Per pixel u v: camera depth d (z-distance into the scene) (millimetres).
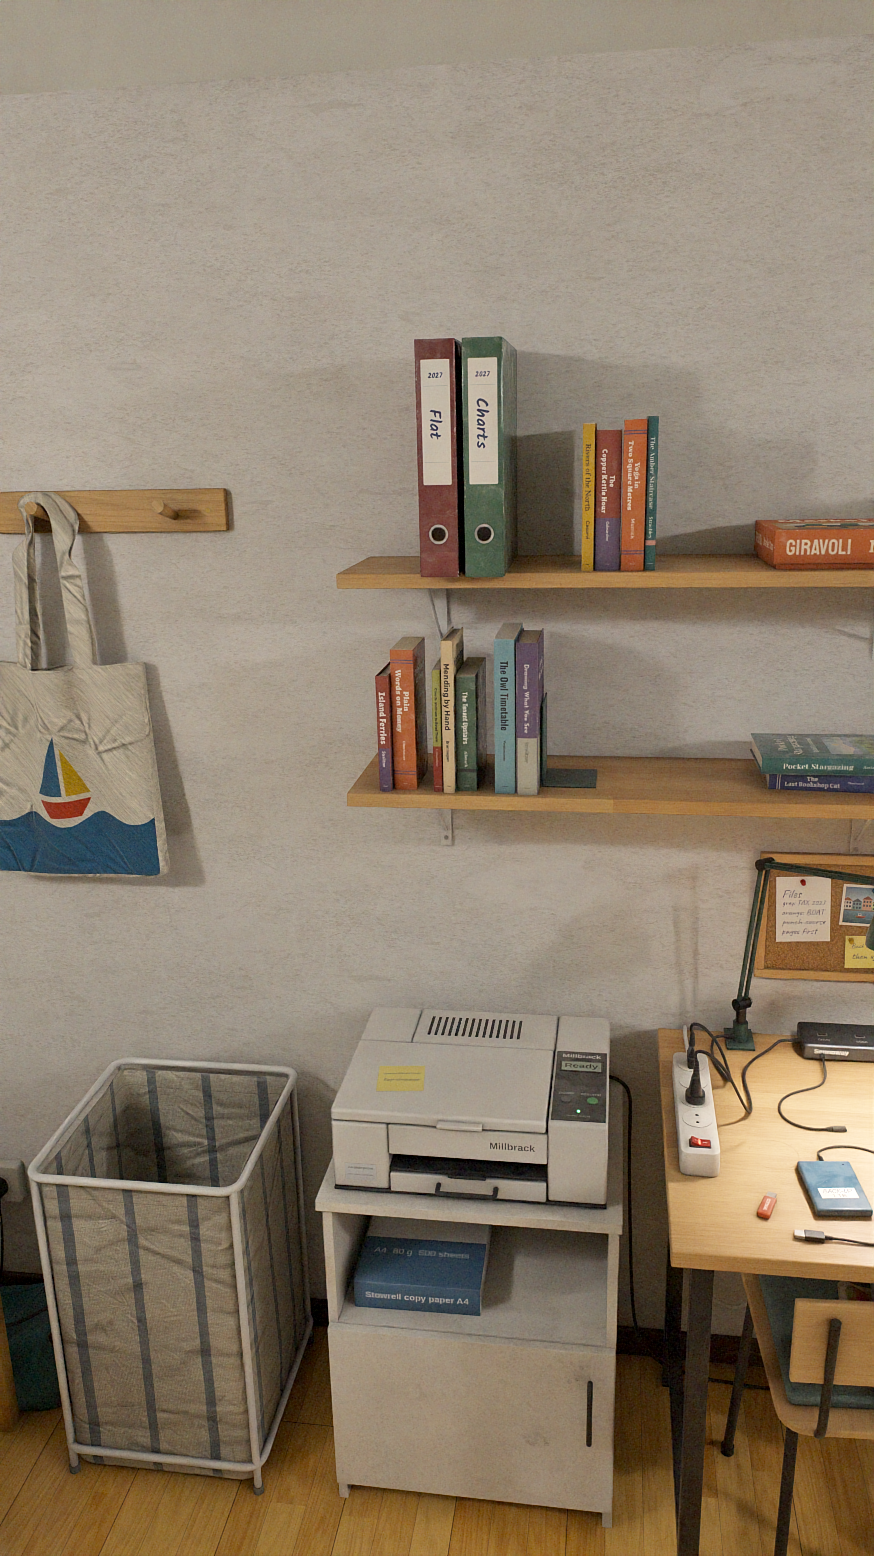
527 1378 1860
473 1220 1787
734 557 1796
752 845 1984
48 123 1817
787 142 1676
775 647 1883
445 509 1611
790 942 2011
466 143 1738
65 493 1966
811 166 1680
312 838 2101
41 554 2022
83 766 2040
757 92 1663
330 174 1778
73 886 2203
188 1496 2023
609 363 1797
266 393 1887
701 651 1903
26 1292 2371
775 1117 1803
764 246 1719
